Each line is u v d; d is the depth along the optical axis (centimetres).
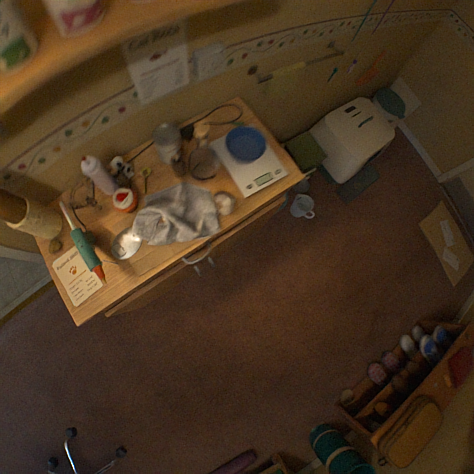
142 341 131.6
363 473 91.2
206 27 48.5
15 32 18.8
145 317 134.6
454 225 170.4
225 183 72.7
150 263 65.4
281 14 55.5
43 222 55.3
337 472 89.3
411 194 171.8
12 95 22.9
